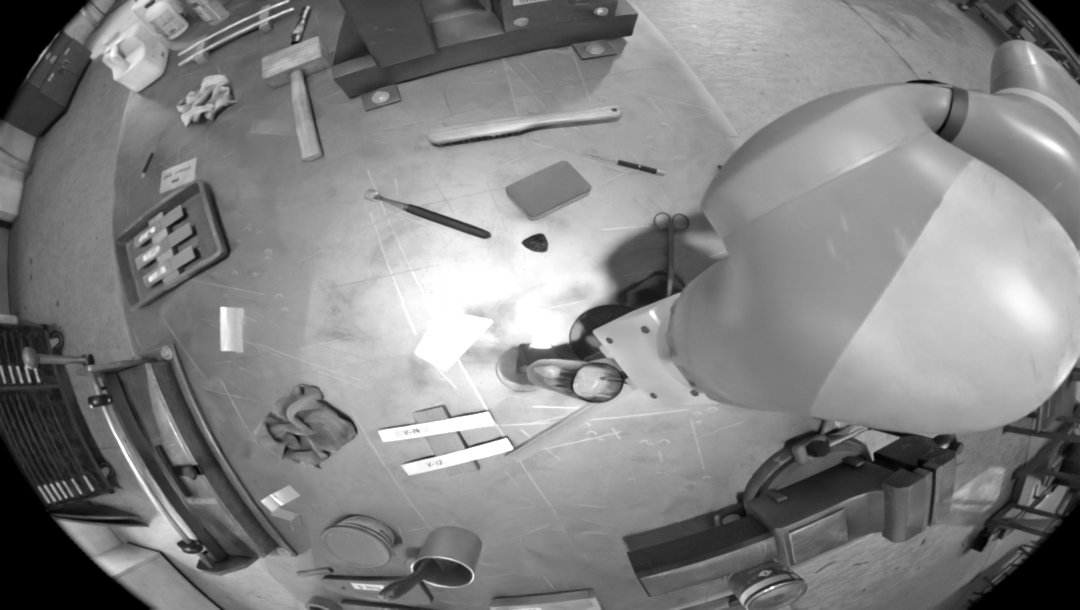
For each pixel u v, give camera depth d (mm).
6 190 1239
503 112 705
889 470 495
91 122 1570
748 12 1710
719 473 646
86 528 933
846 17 1751
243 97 702
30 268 1444
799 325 134
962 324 93
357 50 599
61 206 1502
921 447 519
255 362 646
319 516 615
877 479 486
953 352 95
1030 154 134
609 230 686
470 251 677
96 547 843
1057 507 1378
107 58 508
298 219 676
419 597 574
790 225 132
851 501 469
